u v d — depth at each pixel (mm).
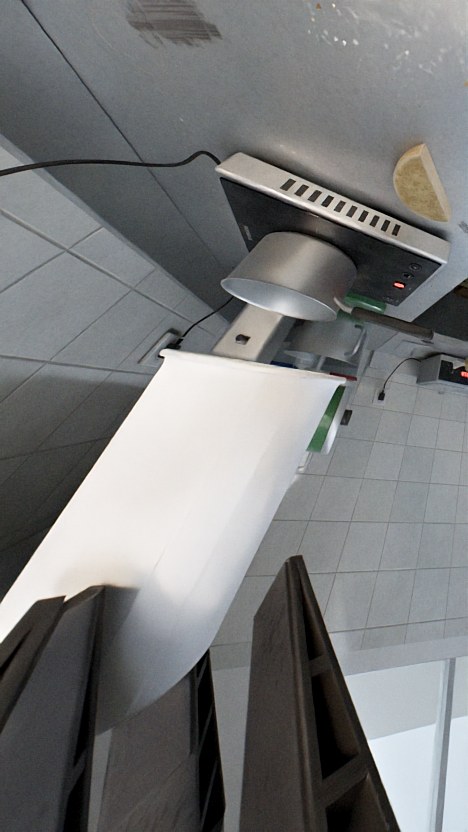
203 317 824
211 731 88
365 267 482
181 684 80
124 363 592
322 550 1080
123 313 532
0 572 447
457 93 263
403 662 1023
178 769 74
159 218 491
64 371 465
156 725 75
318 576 1039
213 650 857
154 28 252
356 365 699
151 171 436
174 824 71
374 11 218
